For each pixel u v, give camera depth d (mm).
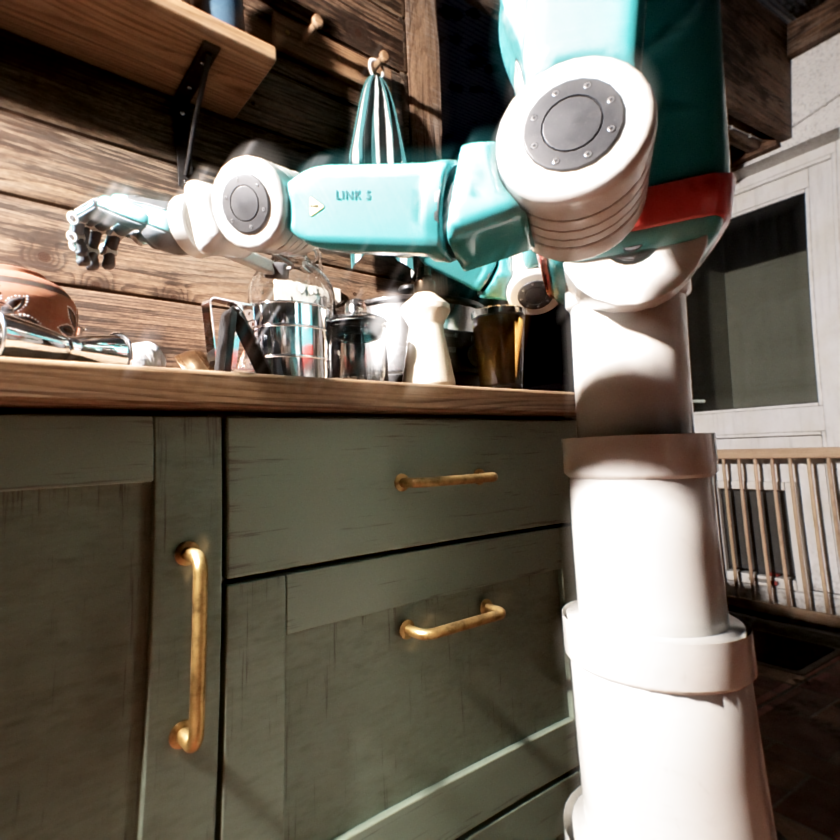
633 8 316
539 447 782
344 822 572
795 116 2603
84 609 453
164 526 483
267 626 529
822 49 2548
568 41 323
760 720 1802
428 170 337
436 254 352
